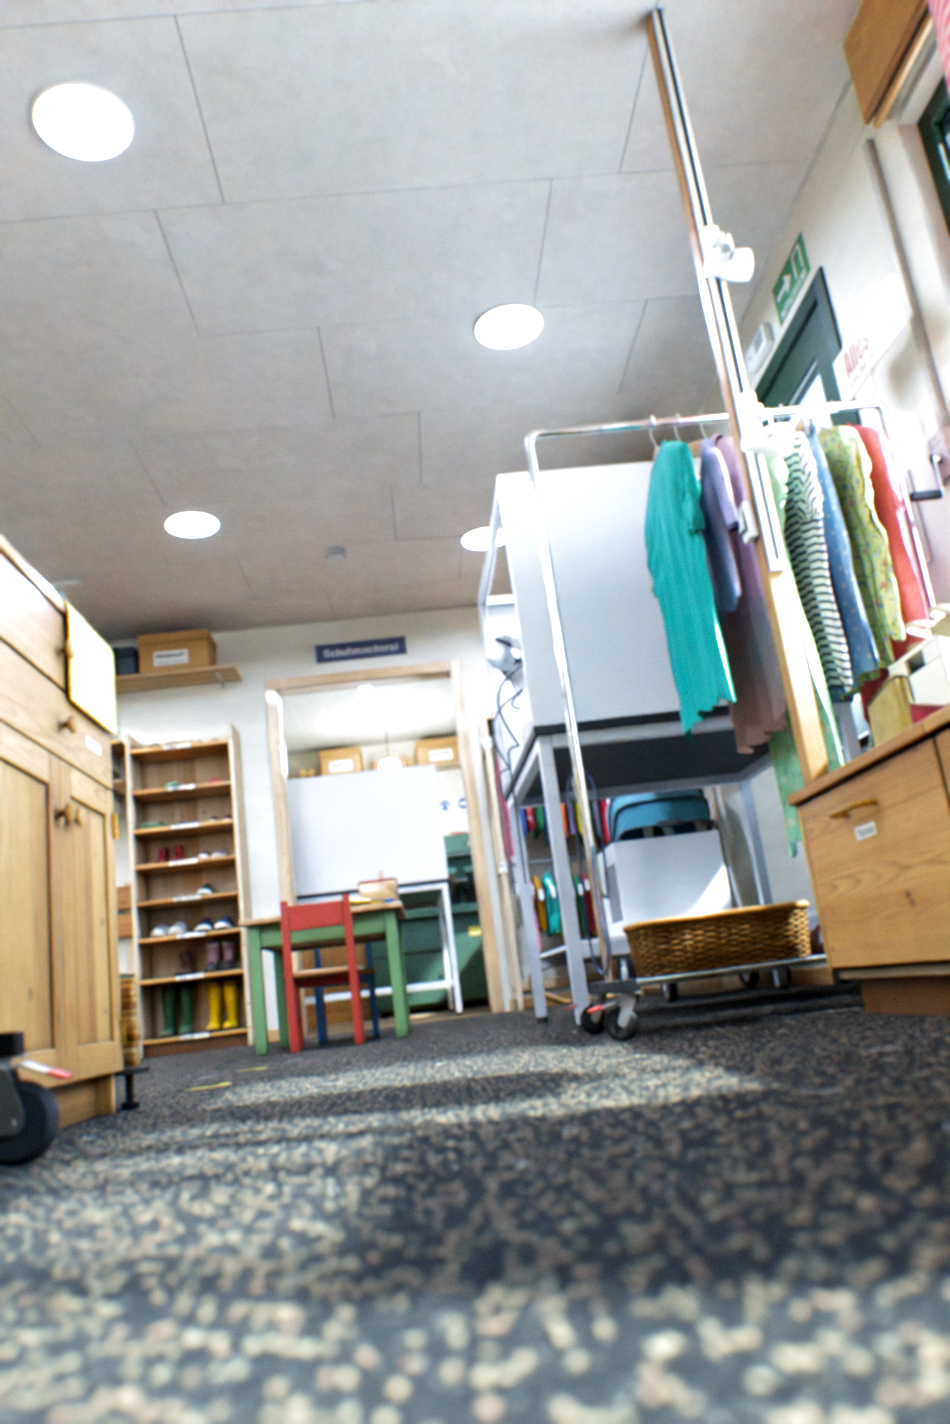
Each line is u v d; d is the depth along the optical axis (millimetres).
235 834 5865
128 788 5911
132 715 6329
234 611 6207
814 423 2563
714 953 2244
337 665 6454
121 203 3044
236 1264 616
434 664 6464
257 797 6225
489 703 6424
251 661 6442
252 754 6291
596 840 6227
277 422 4283
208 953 5858
